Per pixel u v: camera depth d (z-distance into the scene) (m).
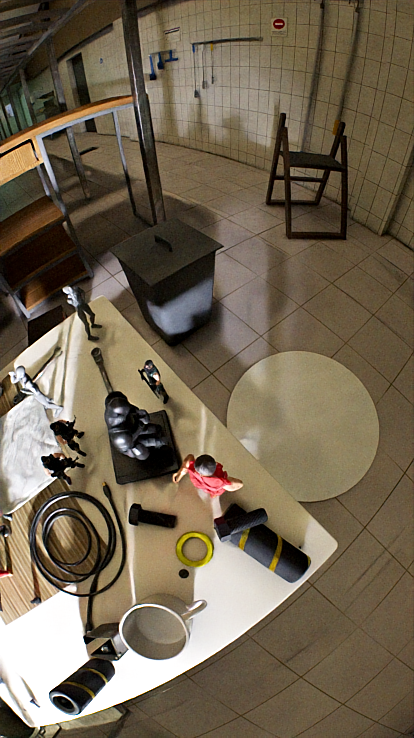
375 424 1.110
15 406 0.502
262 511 0.363
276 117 1.684
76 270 1.512
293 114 1.558
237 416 1.144
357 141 1.396
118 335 0.579
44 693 0.236
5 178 0.776
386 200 1.513
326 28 0.653
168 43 1.403
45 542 0.385
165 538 0.405
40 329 1.101
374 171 1.411
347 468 1.033
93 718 0.423
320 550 0.389
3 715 0.278
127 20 0.369
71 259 1.570
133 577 0.375
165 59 1.645
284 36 0.891
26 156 0.763
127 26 0.403
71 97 3.214
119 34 1.337
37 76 3.097
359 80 0.943
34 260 1.312
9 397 0.518
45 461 0.357
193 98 2.005
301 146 1.739
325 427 1.113
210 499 0.433
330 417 1.131
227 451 0.468
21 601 0.333
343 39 0.682
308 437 1.097
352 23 0.501
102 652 0.257
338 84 1.076
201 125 2.285
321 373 1.224
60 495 0.428
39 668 0.267
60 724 0.372
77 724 0.391
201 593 0.365
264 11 0.700
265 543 0.357
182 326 1.233
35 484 0.434
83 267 1.520
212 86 1.742
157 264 0.944
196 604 0.339
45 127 0.707
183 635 0.320
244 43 1.117
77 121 0.777
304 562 0.344
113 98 0.898
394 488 0.992
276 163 1.520
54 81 0.964
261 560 0.355
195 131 2.412
